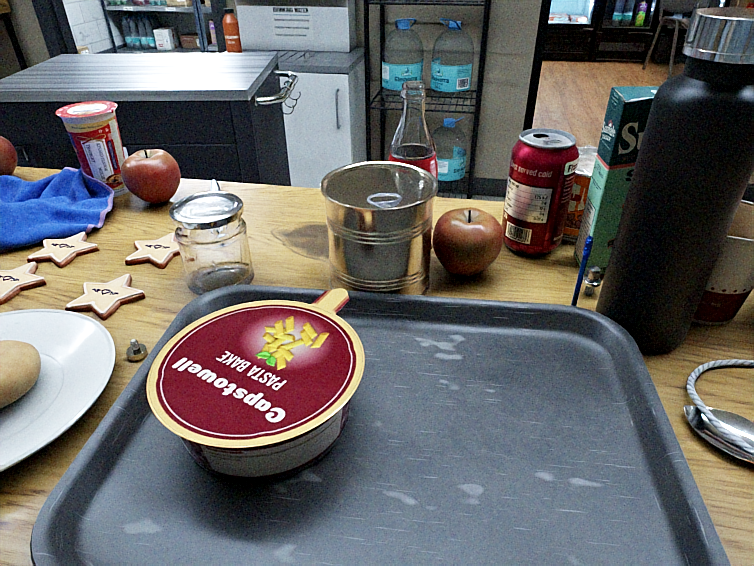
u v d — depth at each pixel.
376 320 0.479
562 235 0.572
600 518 0.320
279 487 0.339
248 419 0.317
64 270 0.562
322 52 2.536
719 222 0.376
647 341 0.437
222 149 1.536
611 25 5.587
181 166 1.567
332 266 0.506
